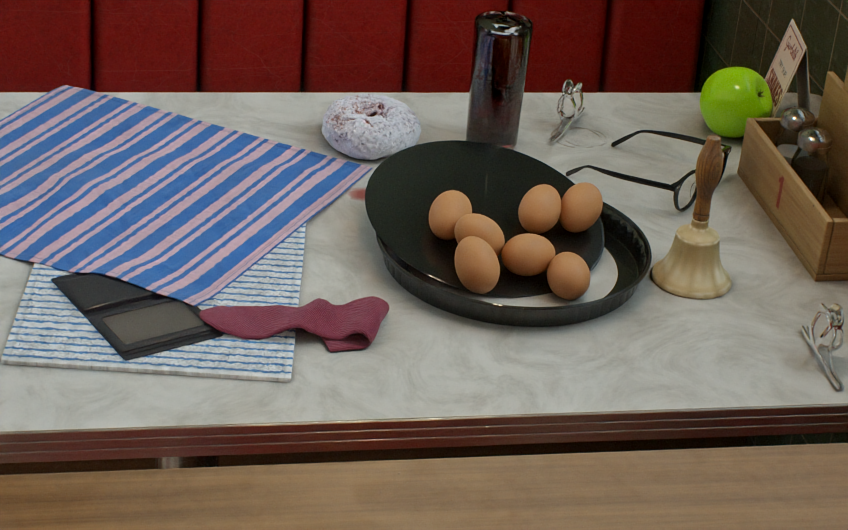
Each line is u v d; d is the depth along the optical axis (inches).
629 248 77.19
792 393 68.59
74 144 81.68
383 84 106.93
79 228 74.75
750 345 71.37
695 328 72.16
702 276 74.23
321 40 105.21
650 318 72.56
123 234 74.61
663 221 79.87
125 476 39.97
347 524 39.12
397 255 73.61
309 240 75.87
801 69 87.82
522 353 69.53
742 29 105.09
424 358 68.67
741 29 105.25
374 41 105.81
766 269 76.83
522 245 73.13
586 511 40.20
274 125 85.15
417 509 39.78
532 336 70.66
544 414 66.12
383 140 81.92
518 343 70.13
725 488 41.36
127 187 78.18
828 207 81.61
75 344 67.29
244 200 78.00
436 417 65.37
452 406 66.02
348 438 65.04
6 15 101.38
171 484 39.85
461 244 72.38
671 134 84.75
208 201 77.66
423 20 105.86
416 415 65.34
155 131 83.49
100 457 63.60
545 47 107.86
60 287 70.46
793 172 78.70
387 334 69.95
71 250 73.14
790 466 42.32
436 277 73.01
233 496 39.66
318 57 105.58
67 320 68.68
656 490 41.08
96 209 76.27
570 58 108.41
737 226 80.02
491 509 39.99
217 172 80.06
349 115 82.63
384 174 77.45
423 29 106.07
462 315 71.40
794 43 87.11
